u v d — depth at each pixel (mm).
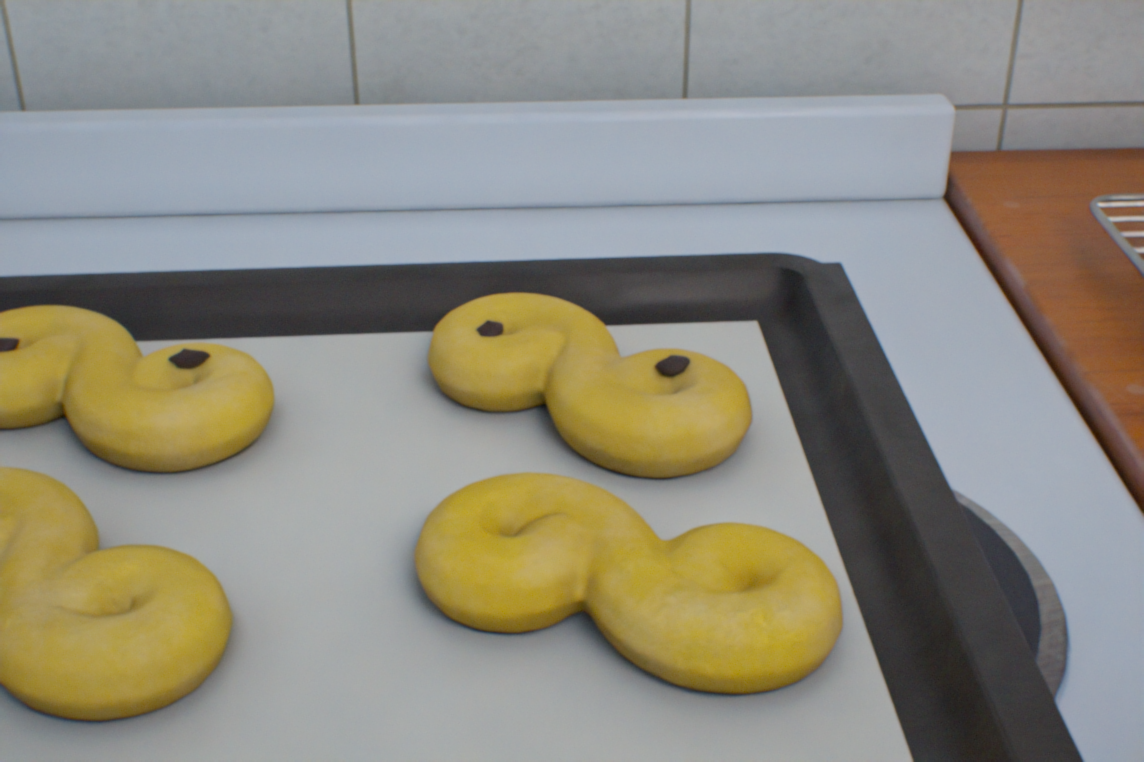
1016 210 657
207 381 479
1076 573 452
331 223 666
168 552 405
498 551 403
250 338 551
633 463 465
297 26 674
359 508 460
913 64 697
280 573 433
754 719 381
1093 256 618
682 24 682
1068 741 355
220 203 669
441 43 681
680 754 371
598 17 679
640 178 672
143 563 400
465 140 659
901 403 485
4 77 680
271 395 491
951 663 388
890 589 425
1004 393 541
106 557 401
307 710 384
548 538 408
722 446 468
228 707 385
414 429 498
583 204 678
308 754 371
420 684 393
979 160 705
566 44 684
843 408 496
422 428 499
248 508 460
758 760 369
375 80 688
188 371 492
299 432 497
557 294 567
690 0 677
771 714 383
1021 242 629
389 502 463
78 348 501
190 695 389
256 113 657
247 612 418
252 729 379
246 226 664
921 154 672
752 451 486
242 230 660
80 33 671
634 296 569
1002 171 694
